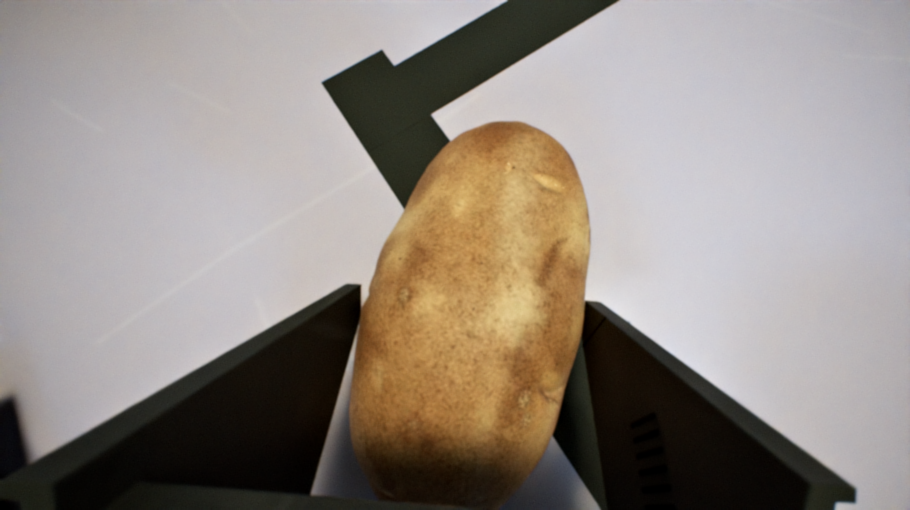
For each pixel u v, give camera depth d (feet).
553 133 0.531
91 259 0.518
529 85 0.557
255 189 0.535
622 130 0.526
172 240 0.519
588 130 0.529
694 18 0.574
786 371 0.424
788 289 0.450
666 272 0.465
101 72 0.615
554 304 0.295
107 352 0.479
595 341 0.314
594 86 0.550
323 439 0.284
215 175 0.545
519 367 0.275
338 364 0.306
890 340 0.427
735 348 0.435
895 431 0.401
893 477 0.390
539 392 0.289
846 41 0.545
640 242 0.478
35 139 0.584
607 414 0.277
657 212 0.488
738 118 0.520
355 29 0.609
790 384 0.420
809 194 0.483
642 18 0.580
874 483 0.389
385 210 0.513
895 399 0.410
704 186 0.494
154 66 0.612
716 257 0.466
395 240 0.335
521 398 0.277
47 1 0.671
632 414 0.237
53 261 0.521
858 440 0.401
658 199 0.493
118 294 0.501
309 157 0.545
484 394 0.269
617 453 0.255
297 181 0.534
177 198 0.538
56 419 0.458
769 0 0.575
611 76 0.553
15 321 0.499
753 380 0.424
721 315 0.446
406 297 0.288
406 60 0.583
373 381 0.291
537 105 0.546
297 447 0.239
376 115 0.557
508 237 0.302
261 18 0.629
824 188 0.484
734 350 0.434
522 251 0.299
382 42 0.598
